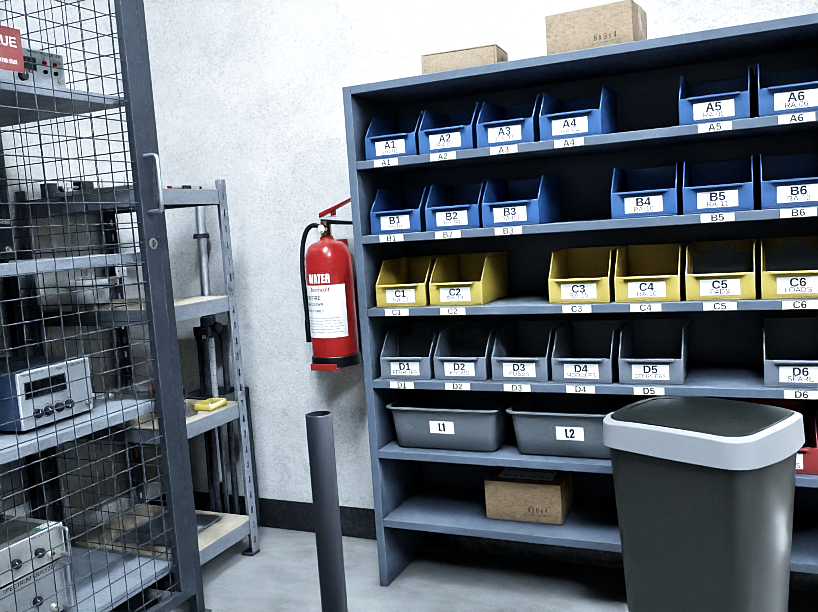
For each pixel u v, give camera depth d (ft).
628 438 5.182
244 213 8.670
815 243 6.258
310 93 8.143
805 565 5.812
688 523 4.992
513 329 7.318
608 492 7.348
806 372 5.711
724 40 5.706
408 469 7.824
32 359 6.647
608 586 7.046
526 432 6.703
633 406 5.568
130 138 6.422
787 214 5.570
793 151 6.365
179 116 8.872
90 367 8.473
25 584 5.891
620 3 6.055
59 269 5.987
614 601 6.770
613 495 7.332
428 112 6.933
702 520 4.919
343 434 8.492
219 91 8.607
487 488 7.078
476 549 7.983
